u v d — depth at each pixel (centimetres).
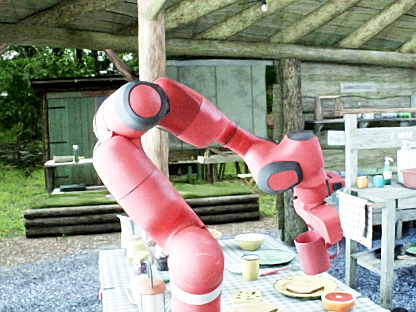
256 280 185.7
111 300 168.3
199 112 108.9
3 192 964.7
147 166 100.2
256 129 518.7
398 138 372.6
